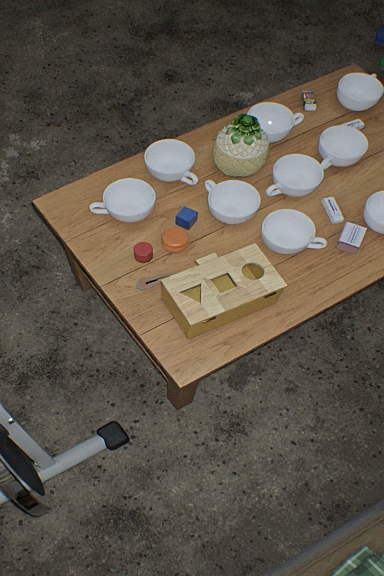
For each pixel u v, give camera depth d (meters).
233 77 2.038
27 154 1.895
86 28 2.146
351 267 1.216
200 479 1.476
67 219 1.263
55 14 2.181
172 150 1.297
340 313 1.665
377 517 1.060
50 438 1.519
